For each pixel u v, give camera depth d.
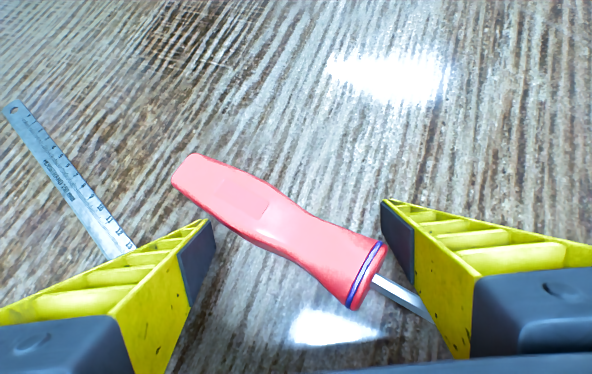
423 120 0.146
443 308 0.073
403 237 0.094
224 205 0.118
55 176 0.169
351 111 0.155
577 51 0.147
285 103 0.165
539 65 0.147
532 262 0.068
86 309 0.071
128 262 0.090
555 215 0.118
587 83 0.139
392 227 0.106
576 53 0.147
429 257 0.078
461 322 0.064
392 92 0.156
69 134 0.184
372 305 0.115
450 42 0.163
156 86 0.189
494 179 0.128
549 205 0.120
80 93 0.198
